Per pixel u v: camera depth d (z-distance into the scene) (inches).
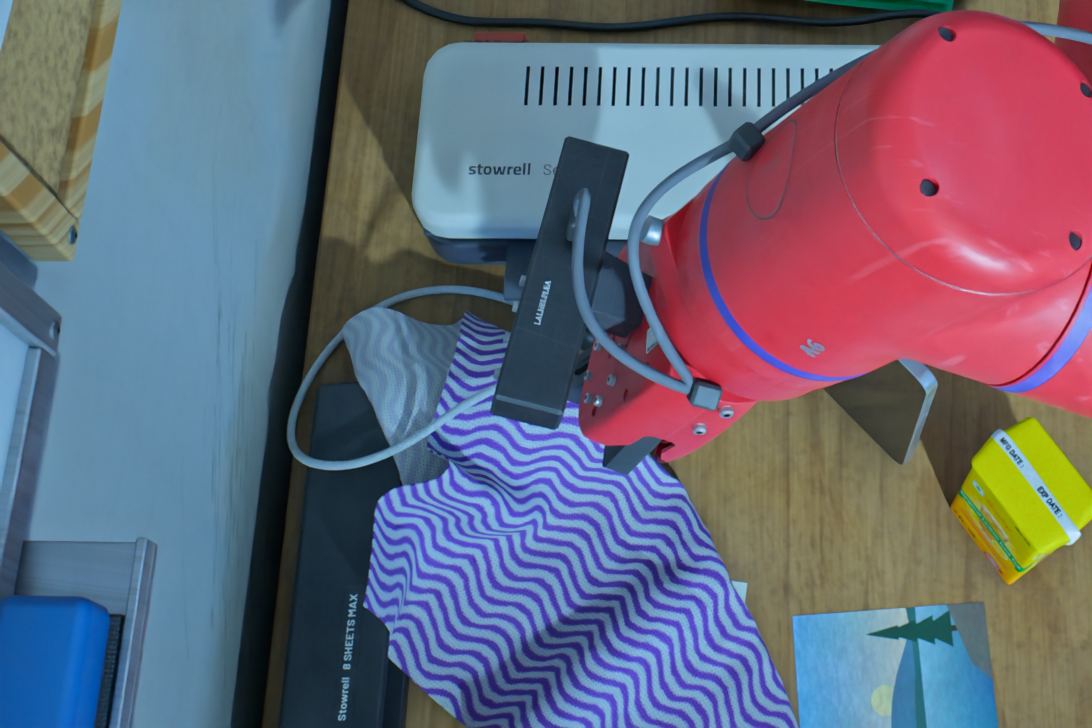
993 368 25.18
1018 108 23.41
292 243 40.23
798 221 24.12
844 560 37.22
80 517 27.46
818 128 23.95
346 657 34.28
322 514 35.78
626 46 39.57
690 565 36.51
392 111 41.74
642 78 39.28
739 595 36.83
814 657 36.29
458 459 35.95
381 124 41.58
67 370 26.96
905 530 37.53
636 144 38.43
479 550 36.52
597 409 30.84
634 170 38.15
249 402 36.79
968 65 23.31
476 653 35.92
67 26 25.74
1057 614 36.80
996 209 22.58
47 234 24.58
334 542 35.44
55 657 21.84
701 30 42.89
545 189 37.90
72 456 27.15
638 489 37.43
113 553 23.73
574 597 36.59
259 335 37.54
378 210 40.59
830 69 39.43
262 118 37.77
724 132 38.60
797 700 35.91
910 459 38.23
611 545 37.14
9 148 23.72
